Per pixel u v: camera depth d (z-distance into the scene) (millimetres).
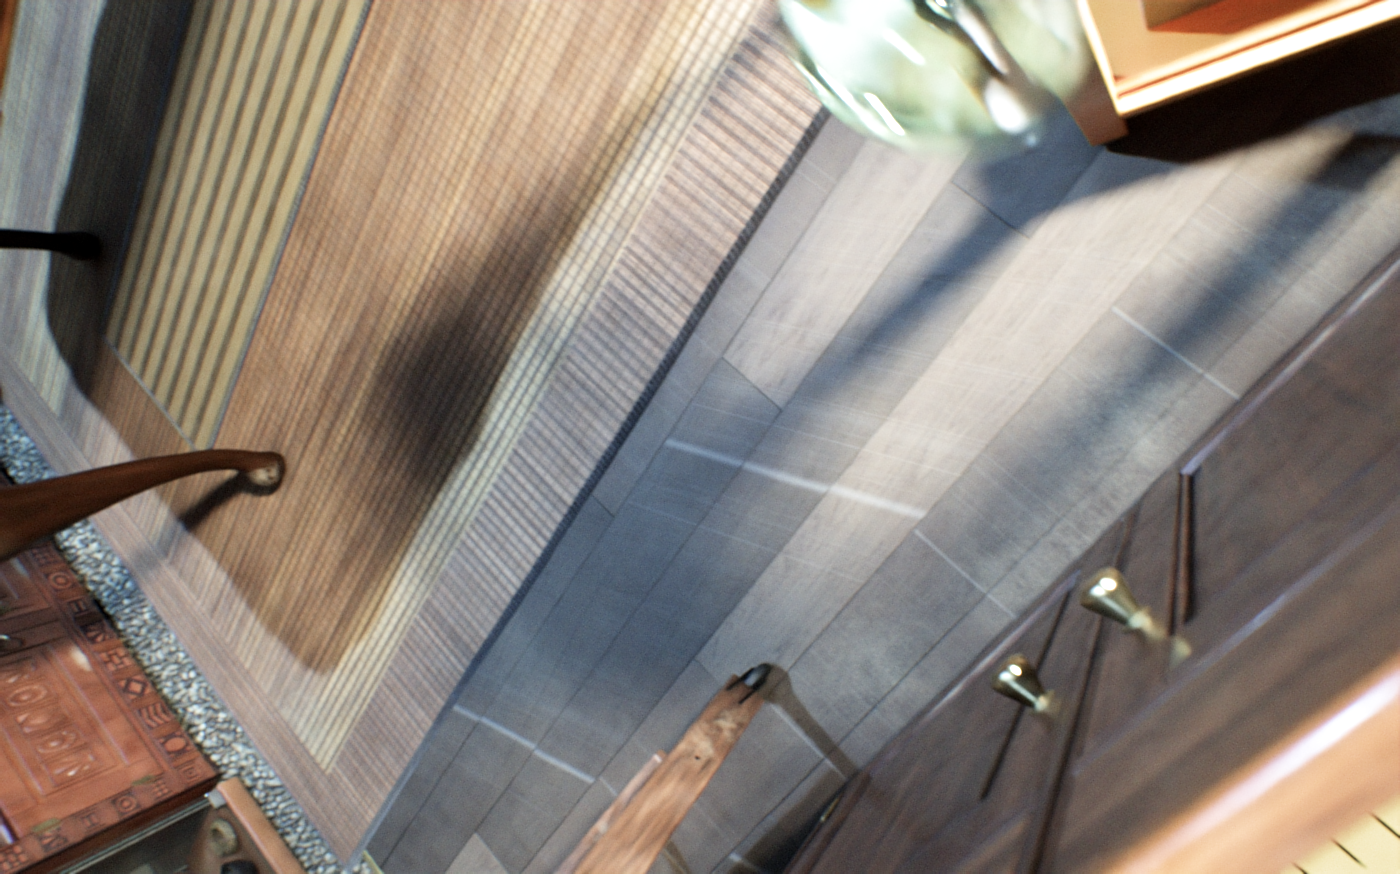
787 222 1176
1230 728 286
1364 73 852
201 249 1824
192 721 2173
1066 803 371
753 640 1309
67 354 2178
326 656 1841
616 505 1398
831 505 1210
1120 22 817
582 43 1285
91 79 1932
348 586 1766
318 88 1572
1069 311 1019
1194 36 791
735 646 1327
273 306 1742
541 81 1332
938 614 1158
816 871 826
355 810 1878
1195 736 305
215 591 2014
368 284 1595
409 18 1444
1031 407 1057
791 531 1247
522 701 1577
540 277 1394
